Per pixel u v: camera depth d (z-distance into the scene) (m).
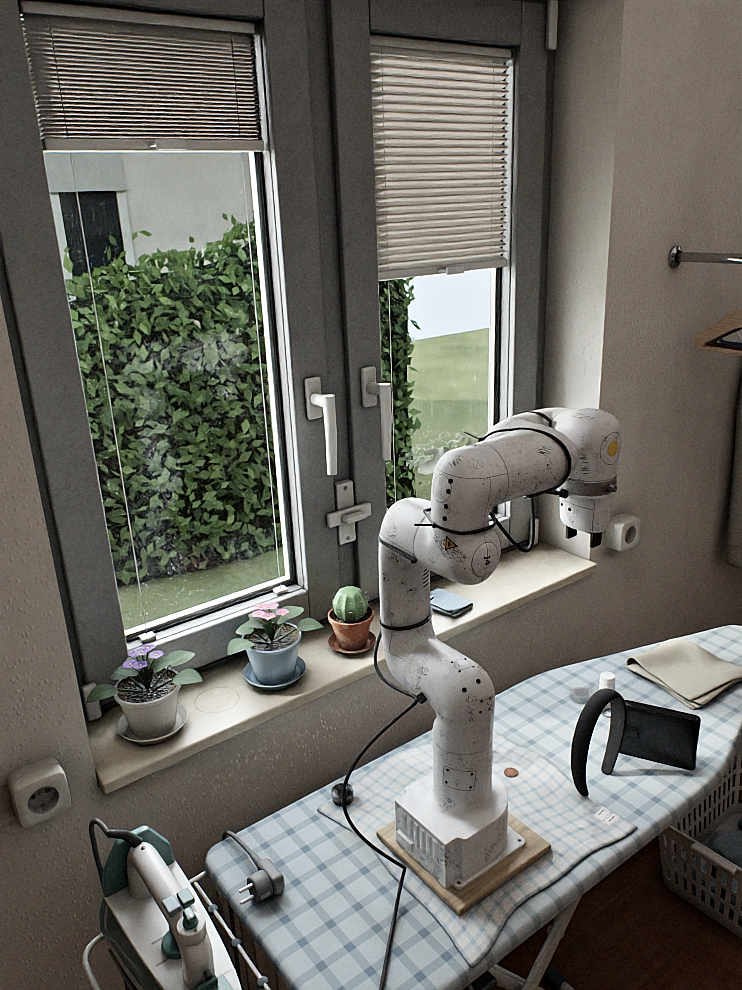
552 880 1.049
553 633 1.740
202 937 0.851
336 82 1.232
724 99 1.614
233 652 1.270
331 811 1.183
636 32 1.412
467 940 0.969
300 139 1.220
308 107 1.215
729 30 1.566
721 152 1.654
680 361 1.762
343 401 1.421
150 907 0.968
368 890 1.048
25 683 1.044
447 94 1.400
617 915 2.020
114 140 1.076
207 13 1.096
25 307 1.047
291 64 1.180
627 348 1.635
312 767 1.402
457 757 1.016
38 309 1.058
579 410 1.039
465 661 1.017
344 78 1.238
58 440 1.118
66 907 1.171
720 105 1.611
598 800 1.186
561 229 1.596
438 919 0.999
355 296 1.356
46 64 1.009
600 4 1.411
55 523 1.150
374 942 0.974
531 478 0.938
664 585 1.975
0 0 0.943
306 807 1.196
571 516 1.072
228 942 1.339
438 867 1.030
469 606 1.560
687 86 1.534
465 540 0.908
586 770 1.249
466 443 1.669
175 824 1.253
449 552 0.917
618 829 1.128
